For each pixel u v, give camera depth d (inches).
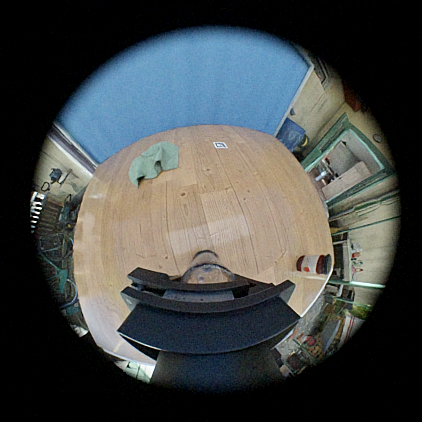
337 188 48.75
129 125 8.89
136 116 8.11
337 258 30.70
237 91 8.73
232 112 15.10
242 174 11.93
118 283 4.57
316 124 22.92
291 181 13.66
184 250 7.98
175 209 9.22
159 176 10.42
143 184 9.77
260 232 9.43
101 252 5.21
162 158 9.49
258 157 14.25
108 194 8.36
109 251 5.79
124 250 6.57
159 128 14.41
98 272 3.79
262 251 8.70
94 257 4.36
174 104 9.87
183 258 7.69
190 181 10.57
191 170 11.19
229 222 9.43
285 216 10.60
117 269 5.32
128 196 8.90
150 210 8.79
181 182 10.41
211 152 12.95
